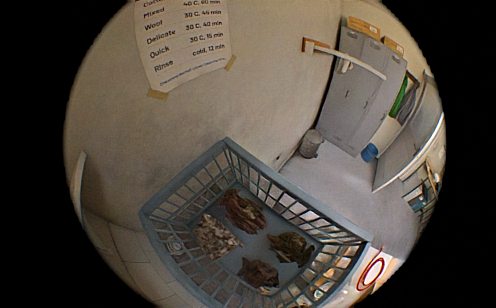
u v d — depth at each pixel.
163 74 0.162
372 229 0.760
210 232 0.306
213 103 0.306
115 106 0.106
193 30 0.143
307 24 0.362
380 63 0.546
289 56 0.430
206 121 0.321
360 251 0.122
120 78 0.090
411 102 0.465
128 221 0.186
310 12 0.306
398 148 0.856
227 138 0.365
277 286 0.191
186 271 0.229
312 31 0.428
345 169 1.455
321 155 1.648
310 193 1.300
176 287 0.106
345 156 1.601
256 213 0.346
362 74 0.828
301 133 1.472
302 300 0.114
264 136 0.665
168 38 0.119
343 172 1.428
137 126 0.168
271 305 0.103
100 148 0.094
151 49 0.109
